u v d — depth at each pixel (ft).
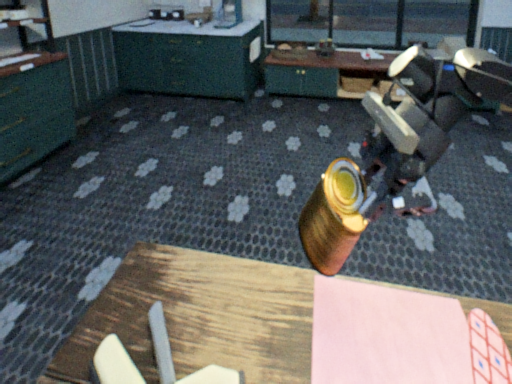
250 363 0.984
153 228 3.357
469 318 1.116
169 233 3.292
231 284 1.238
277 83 6.896
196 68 6.638
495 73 0.761
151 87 6.940
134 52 6.860
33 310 2.521
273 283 1.243
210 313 1.130
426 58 0.905
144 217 3.510
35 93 4.258
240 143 5.107
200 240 3.207
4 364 2.167
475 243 3.196
